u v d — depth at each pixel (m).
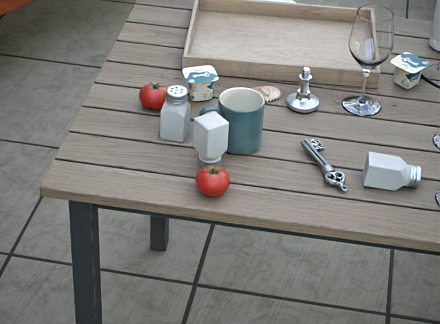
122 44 2.111
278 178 1.751
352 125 1.901
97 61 3.509
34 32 3.658
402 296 2.606
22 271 2.611
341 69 1.994
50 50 3.556
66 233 2.745
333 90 2.001
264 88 1.987
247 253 2.716
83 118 1.874
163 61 2.061
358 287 2.628
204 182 1.668
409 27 2.240
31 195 2.874
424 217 1.682
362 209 1.692
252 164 1.781
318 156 1.782
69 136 1.824
